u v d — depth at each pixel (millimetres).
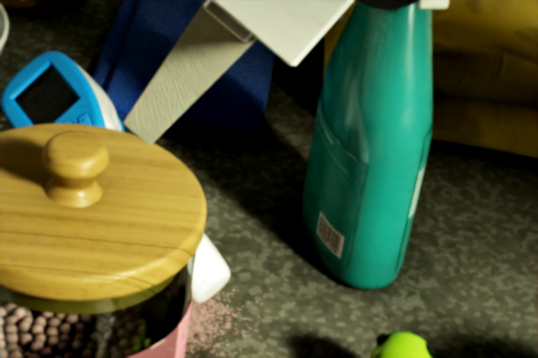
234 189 852
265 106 917
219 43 508
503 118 904
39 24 979
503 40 995
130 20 979
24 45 954
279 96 943
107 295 581
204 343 739
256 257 803
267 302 772
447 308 788
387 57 726
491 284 810
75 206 606
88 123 749
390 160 738
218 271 738
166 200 620
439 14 1018
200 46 512
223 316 758
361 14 738
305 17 452
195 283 733
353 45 745
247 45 504
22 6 982
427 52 732
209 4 463
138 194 620
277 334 752
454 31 998
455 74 900
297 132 911
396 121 730
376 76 730
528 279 818
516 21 1026
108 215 605
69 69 767
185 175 638
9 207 601
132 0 1008
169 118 536
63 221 598
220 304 766
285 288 784
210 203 838
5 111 773
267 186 859
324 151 779
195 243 607
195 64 517
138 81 914
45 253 581
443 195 875
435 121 906
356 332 762
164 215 612
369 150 740
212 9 463
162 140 884
